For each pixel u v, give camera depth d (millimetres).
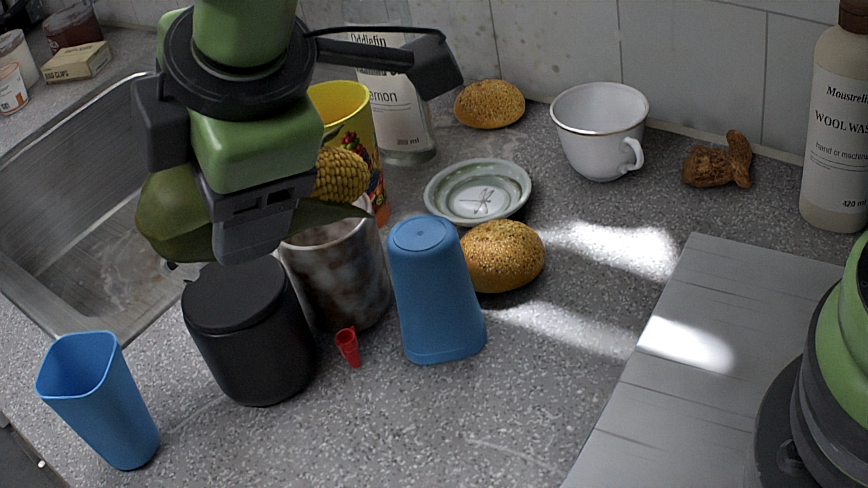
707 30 678
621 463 472
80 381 541
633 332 577
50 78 1164
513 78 862
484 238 634
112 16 1325
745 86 689
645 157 742
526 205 715
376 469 520
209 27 303
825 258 596
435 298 551
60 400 477
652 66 741
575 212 696
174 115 334
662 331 550
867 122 538
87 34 1233
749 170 701
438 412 551
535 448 513
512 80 864
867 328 307
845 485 337
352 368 596
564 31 780
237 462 541
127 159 1152
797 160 695
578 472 473
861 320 311
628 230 665
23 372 647
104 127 1105
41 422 595
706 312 556
